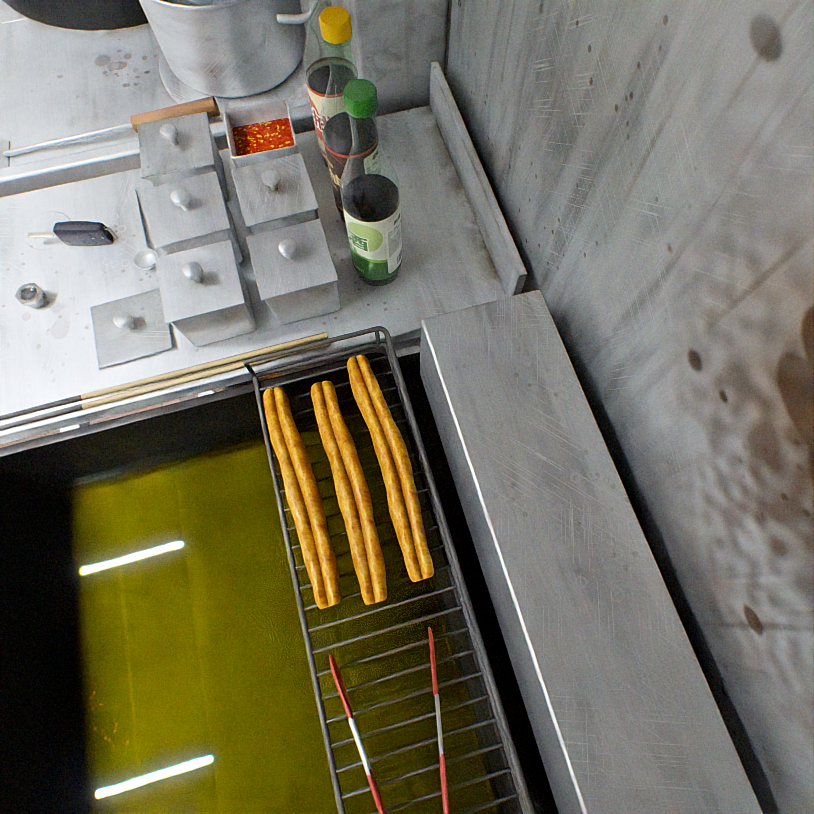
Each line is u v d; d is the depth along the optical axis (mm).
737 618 439
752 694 447
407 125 820
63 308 713
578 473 522
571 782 441
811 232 283
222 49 767
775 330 323
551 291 633
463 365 562
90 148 840
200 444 751
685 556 494
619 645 469
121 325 671
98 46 916
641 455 524
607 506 511
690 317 397
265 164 696
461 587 536
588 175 485
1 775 561
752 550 398
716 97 320
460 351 567
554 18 472
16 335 700
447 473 928
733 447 388
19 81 889
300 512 578
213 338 683
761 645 418
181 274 639
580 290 559
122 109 867
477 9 629
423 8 716
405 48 761
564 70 478
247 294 695
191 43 761
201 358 687
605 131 441
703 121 335
